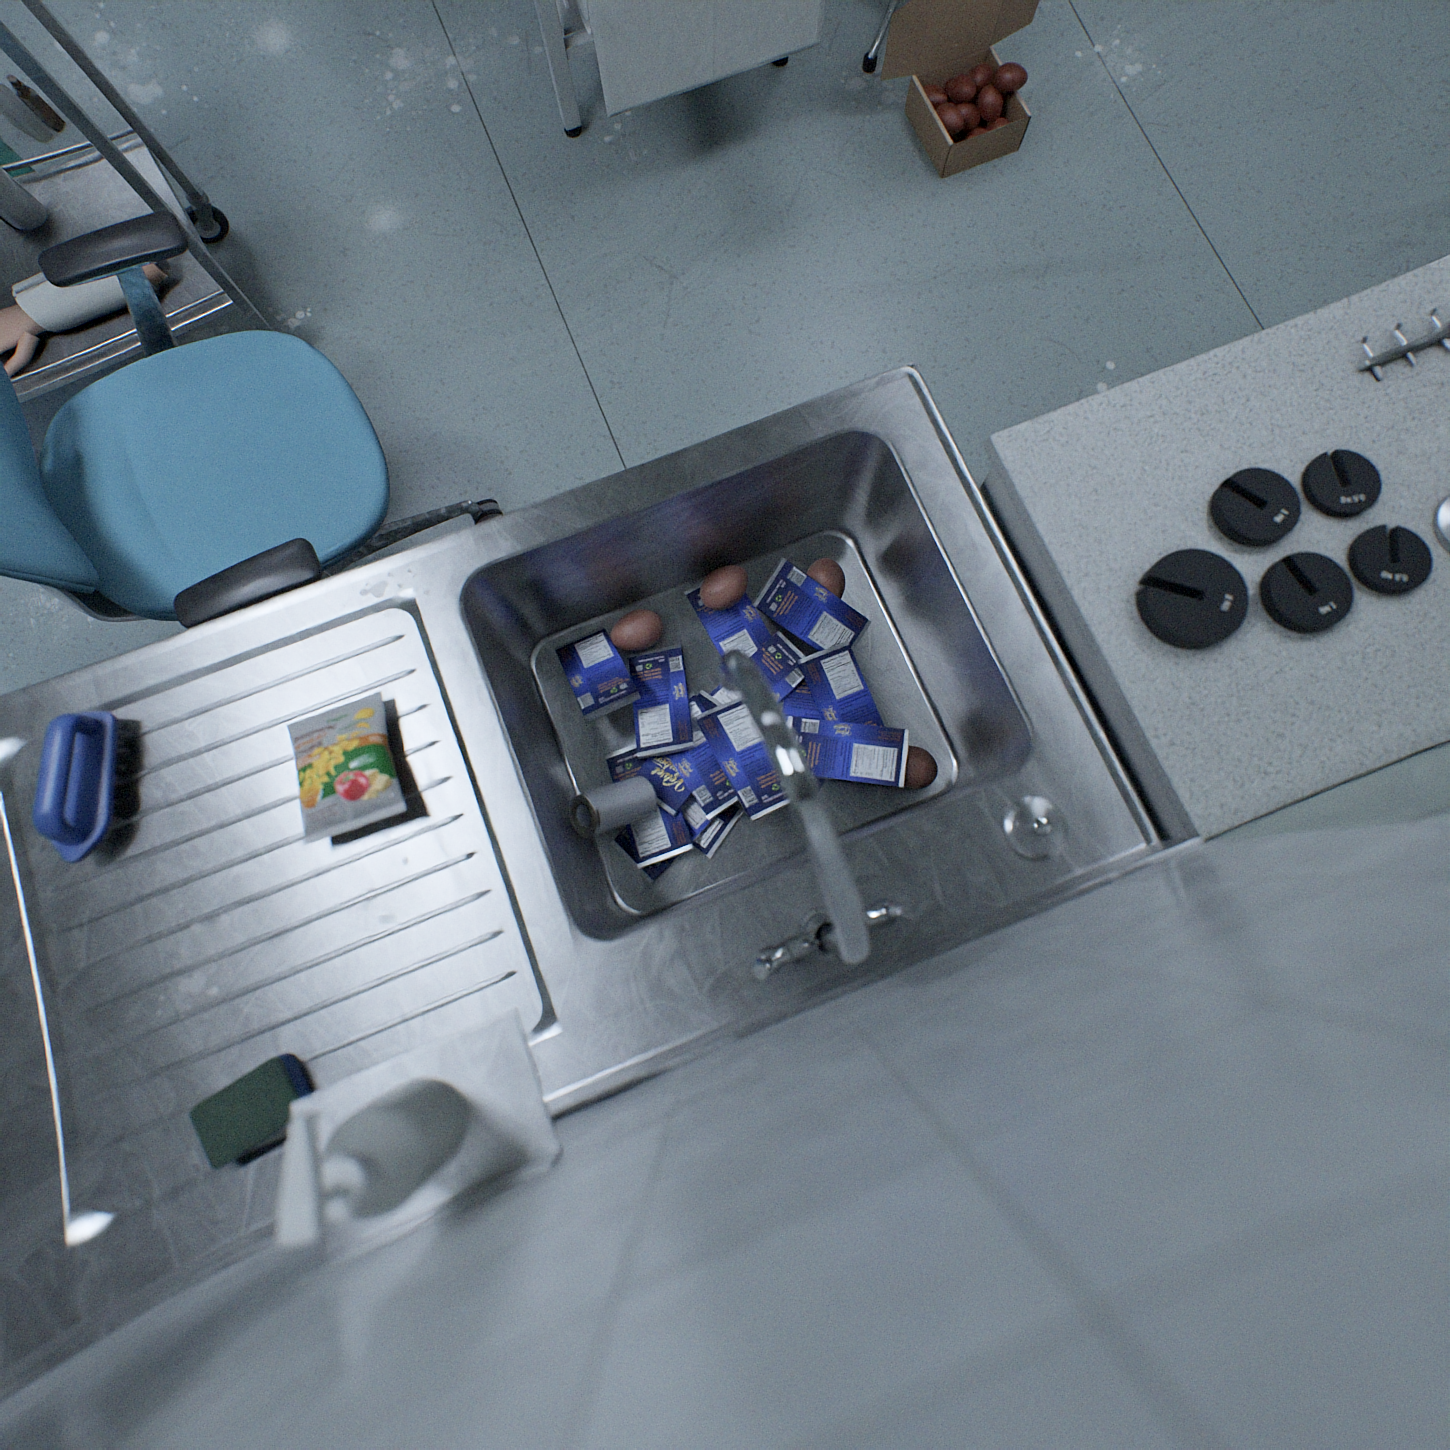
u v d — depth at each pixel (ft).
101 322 6.174
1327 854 2.089
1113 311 7.101
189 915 3.264
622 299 7.186
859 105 7.586
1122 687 3.293
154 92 7.668
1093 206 7.326
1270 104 7.509
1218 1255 0.779
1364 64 7.552
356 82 7.698
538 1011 3.171
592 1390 0.991
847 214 7.341
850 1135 1.469
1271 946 1.560
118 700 3.436
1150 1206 0.888
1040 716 3.372
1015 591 3.487
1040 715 3.372
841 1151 1.410
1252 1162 0.897
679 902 4.119
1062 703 3.382
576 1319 1.191
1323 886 1.820
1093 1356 0.718
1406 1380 0.630
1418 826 2.022
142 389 5.019
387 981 3.196
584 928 3.274
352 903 3.257
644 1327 1.082
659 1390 0.930
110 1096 3.123
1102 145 7.459
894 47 6.875
